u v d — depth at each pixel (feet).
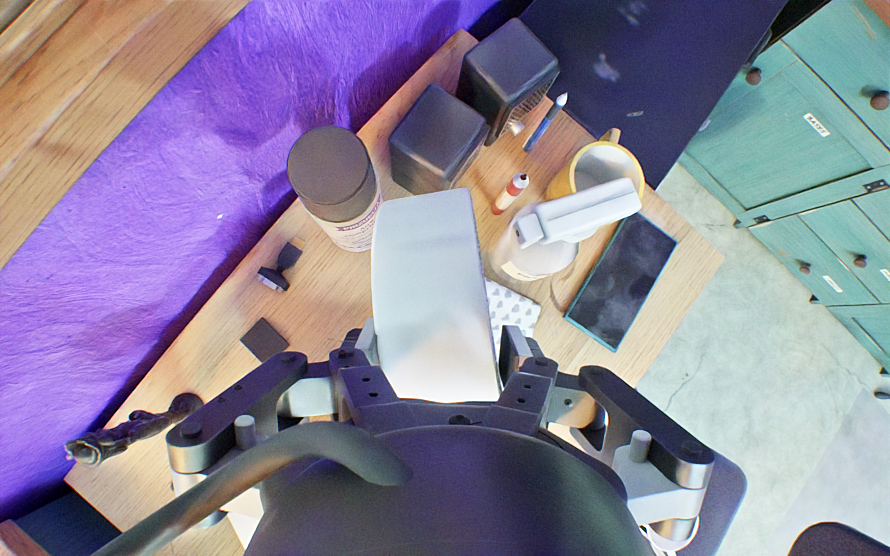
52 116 0.642
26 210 0.711
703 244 1.857
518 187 1.394
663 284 1.823
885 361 4.419
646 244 1.793
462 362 0.579
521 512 0.183
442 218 0.656
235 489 0.242
